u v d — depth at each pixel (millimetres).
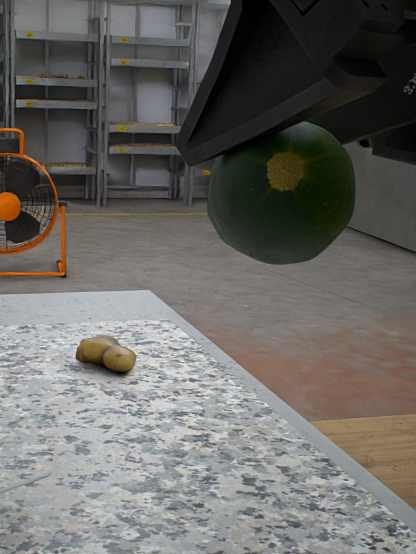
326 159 315
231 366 916
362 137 390
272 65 309
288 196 312
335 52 265
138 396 820
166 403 806
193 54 7457
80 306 1107
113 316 1071
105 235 6317
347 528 604
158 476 666
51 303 1114
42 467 672
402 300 4929
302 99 288
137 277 5166
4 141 4976
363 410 3331
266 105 314
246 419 779
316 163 313
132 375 873
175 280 5138
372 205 6670
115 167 7939
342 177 320
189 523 601
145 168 8020
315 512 623
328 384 3584
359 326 4400
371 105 385
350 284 5235
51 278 5051
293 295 4928
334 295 4969
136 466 680
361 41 268
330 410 3315
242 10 296
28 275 4978
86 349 881
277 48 307
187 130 335
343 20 262
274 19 305
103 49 7238
